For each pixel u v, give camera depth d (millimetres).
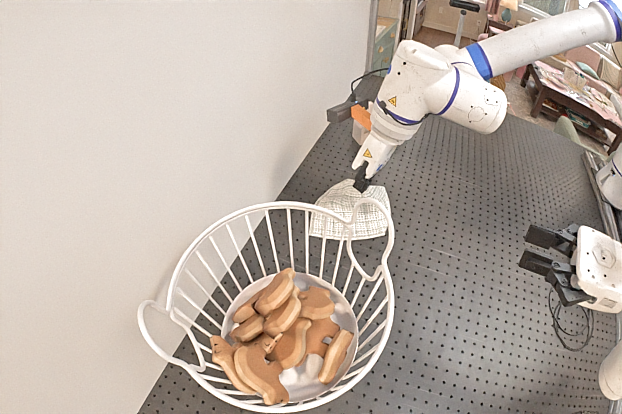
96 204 294
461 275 637
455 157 912
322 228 736
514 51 454
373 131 555
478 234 711
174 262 471
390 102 480
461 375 488
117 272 351
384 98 489
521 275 621
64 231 257
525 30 429
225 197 567
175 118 376
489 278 625
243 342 513
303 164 897
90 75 232
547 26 396
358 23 976
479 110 446
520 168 880
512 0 3166
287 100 676
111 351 361
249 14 430
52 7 152
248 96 523
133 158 329
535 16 3383
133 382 422
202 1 328
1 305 178
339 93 1035
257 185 679
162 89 334
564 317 528
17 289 201
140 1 244
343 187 772
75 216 268
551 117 2637
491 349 514
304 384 495
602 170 752
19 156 183
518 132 1026
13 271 195
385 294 619
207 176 491
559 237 292
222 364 401
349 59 1016
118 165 310
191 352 539
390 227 340
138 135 325
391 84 465
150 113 331
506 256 661
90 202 285
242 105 516
